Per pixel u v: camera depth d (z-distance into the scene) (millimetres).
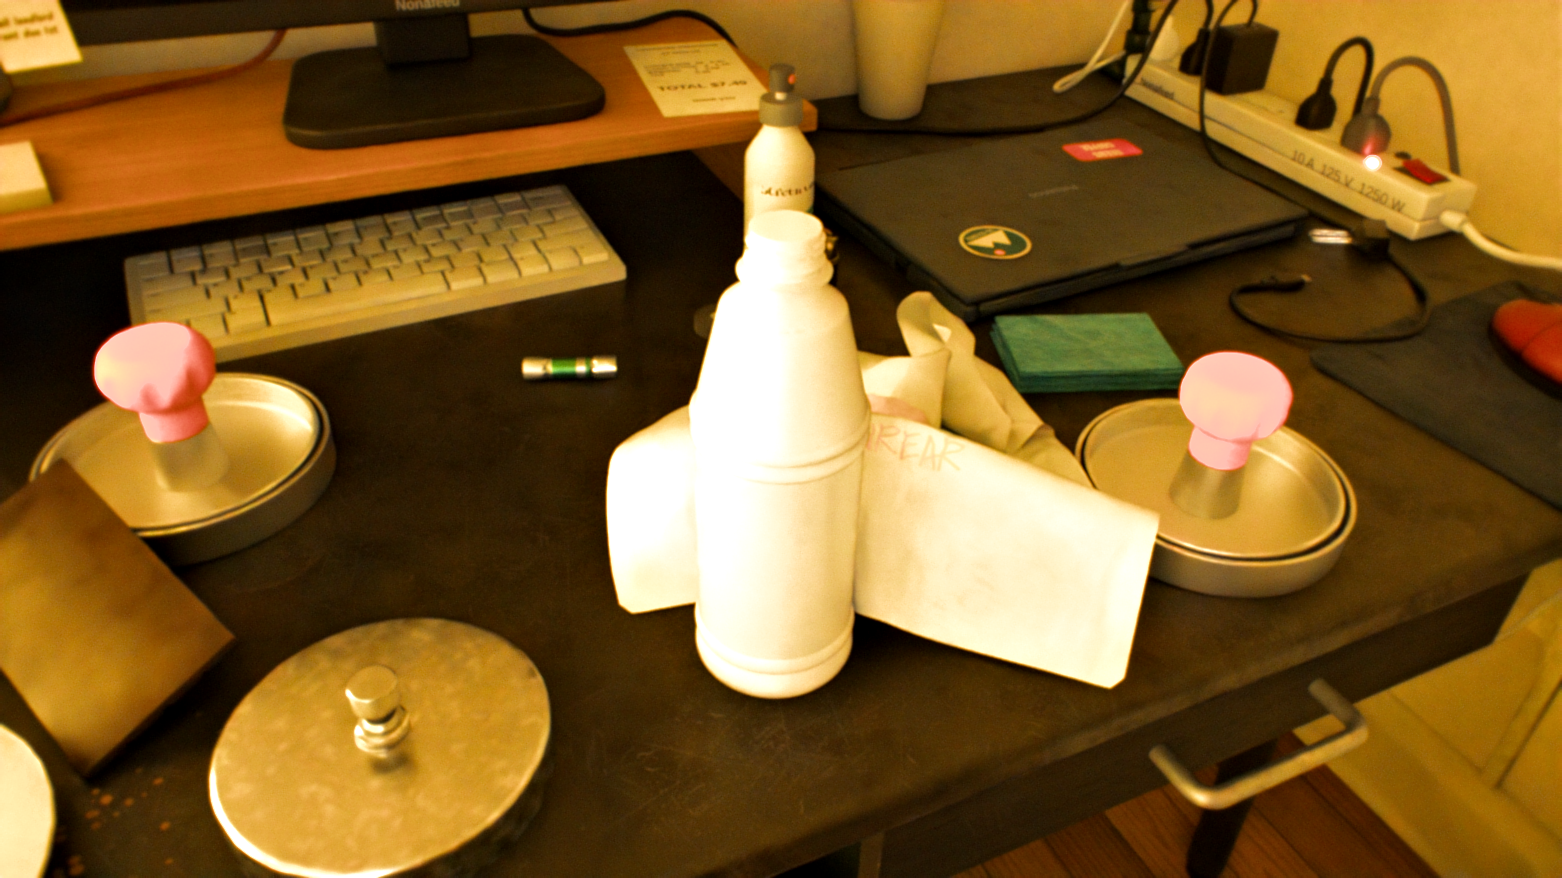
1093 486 560
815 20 1034
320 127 688
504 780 410
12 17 643
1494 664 1173
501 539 548
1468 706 1214
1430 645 606
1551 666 1101
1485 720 1199
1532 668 1135
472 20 907
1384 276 797
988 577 500
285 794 403
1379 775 1320
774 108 704
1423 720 1271
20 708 458
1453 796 1231
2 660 466
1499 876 1201
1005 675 487
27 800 405
